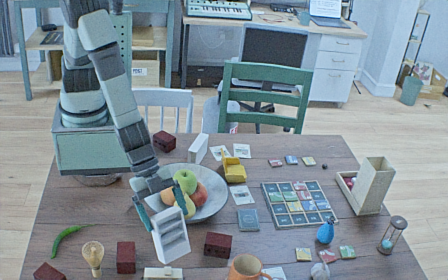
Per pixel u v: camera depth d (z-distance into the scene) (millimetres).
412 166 2904
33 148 2632
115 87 864
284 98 1852
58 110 1245
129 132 908
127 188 1333
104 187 1323
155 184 917
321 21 3179
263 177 1454
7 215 2098
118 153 1257
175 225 1013
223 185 1279
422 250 2184
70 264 1045
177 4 3468
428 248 2199
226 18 2948
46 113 3014
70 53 999
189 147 1562
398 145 3135
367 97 3815
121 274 1043
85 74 1127
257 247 1175
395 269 1135
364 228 1276
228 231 1219
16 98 3162
